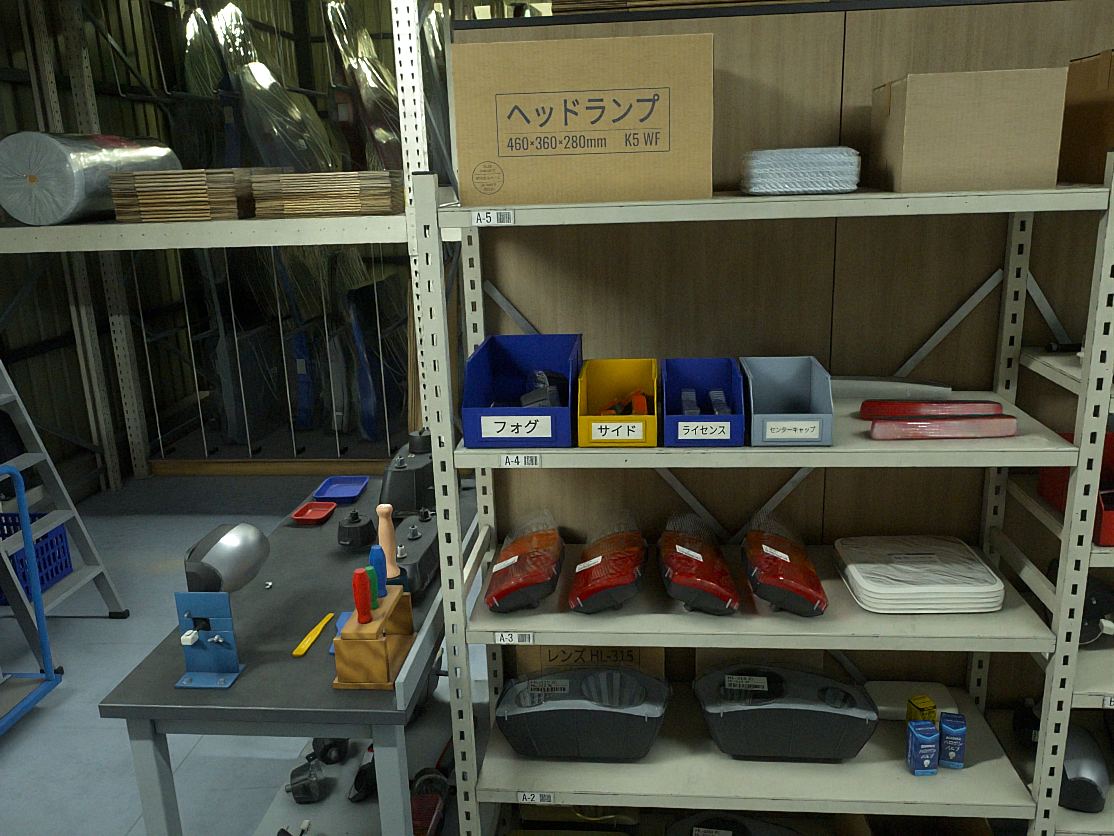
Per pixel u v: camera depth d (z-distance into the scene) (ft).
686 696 7.600
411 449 9.045
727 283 6.957
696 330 7.072
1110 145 5.604
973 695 7.509
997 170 5.352
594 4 6.862
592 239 6.961
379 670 5.804
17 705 10.217
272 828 7.874
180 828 6.290
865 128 6.583
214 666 6.061
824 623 6.142
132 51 20.692
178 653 6.374
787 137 6.646
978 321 6.865
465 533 8.293
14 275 16.794
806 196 5.418
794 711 6.500
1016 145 5.304
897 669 7.666
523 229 6.987
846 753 6.600
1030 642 5.902
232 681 5.962
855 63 6.476
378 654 5.775
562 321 7.147
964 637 5.933
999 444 5.670
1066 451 5.562
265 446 19.612
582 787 6.535
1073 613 5.914
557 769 6.739
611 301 7.072
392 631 6.429
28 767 9.779
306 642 6.423
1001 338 6.764
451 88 15.645
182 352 22.814
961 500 7.237
